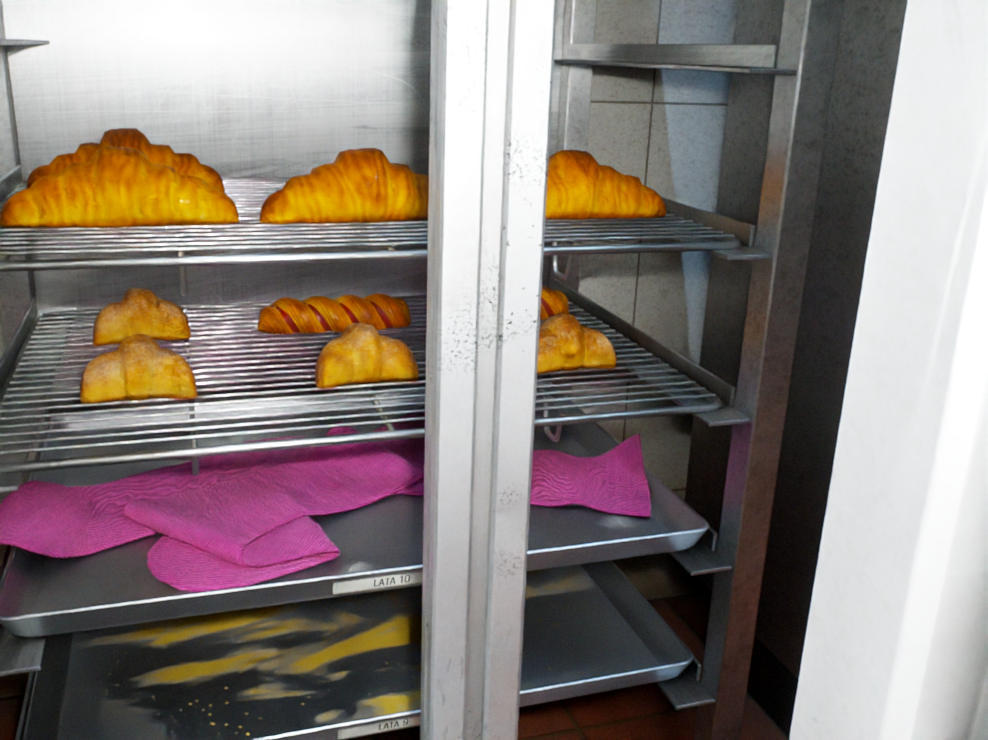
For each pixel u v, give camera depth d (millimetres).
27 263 482
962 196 67
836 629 84
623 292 1050
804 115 570
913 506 73
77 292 827
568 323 685
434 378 379
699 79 1000
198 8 788
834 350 823
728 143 960
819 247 834
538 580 841
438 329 366
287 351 900
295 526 666
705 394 653
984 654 75
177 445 819
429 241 387
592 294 1039
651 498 743
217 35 798
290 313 750
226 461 783
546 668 720
